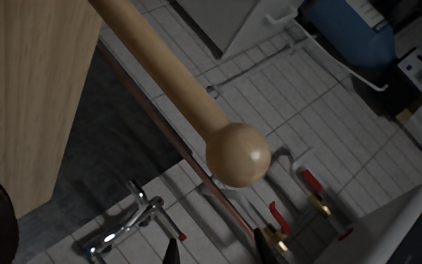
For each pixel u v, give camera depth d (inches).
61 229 40.12
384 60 61.54
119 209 43.36
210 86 55.38
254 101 56.96
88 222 41.46
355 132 61.45
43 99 9.90
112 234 39.48
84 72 10.22
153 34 3.56
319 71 64.78
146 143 47.87
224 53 55.92
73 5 7.87
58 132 11.93
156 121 42.51
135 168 45.96
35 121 10.49
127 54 52.90
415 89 57.86
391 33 61.16
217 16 54.17
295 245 48.94
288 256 41.97
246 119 55.01
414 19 82.59
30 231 38.97
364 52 60.95
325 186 51.74
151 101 50.75
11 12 6.88
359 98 65.36
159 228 43.98
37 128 10.86
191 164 41.70
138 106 49.75
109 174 44.54
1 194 8.86
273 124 56.30
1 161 10.91
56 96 10.22
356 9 60.60
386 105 61.78
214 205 47.56
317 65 65.27
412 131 66.64
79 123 45.98
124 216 40.48
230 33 53.99
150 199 42.94
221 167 3.30
